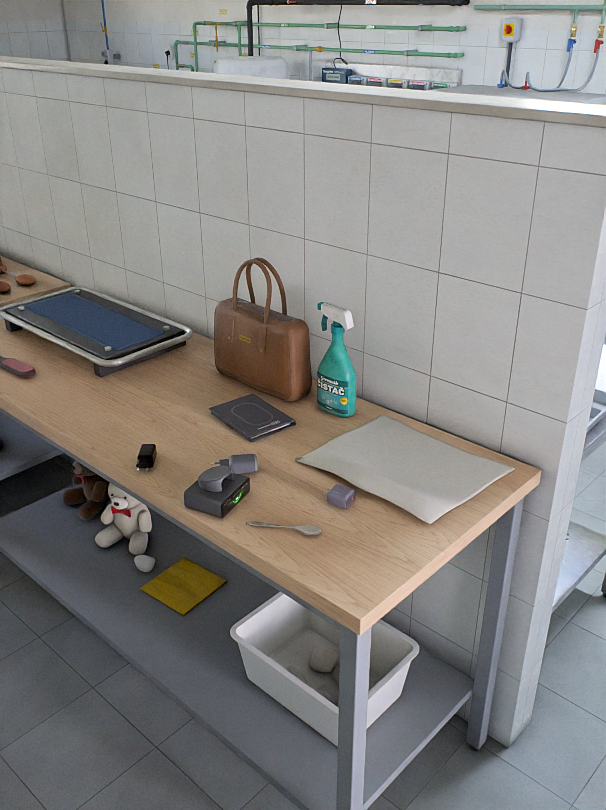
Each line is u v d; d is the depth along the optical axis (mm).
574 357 1539
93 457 1739
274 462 1702
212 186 2098
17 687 2271
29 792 1970
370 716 1846
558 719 2158
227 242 2137
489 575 1800
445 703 1937
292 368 1896
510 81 4787
